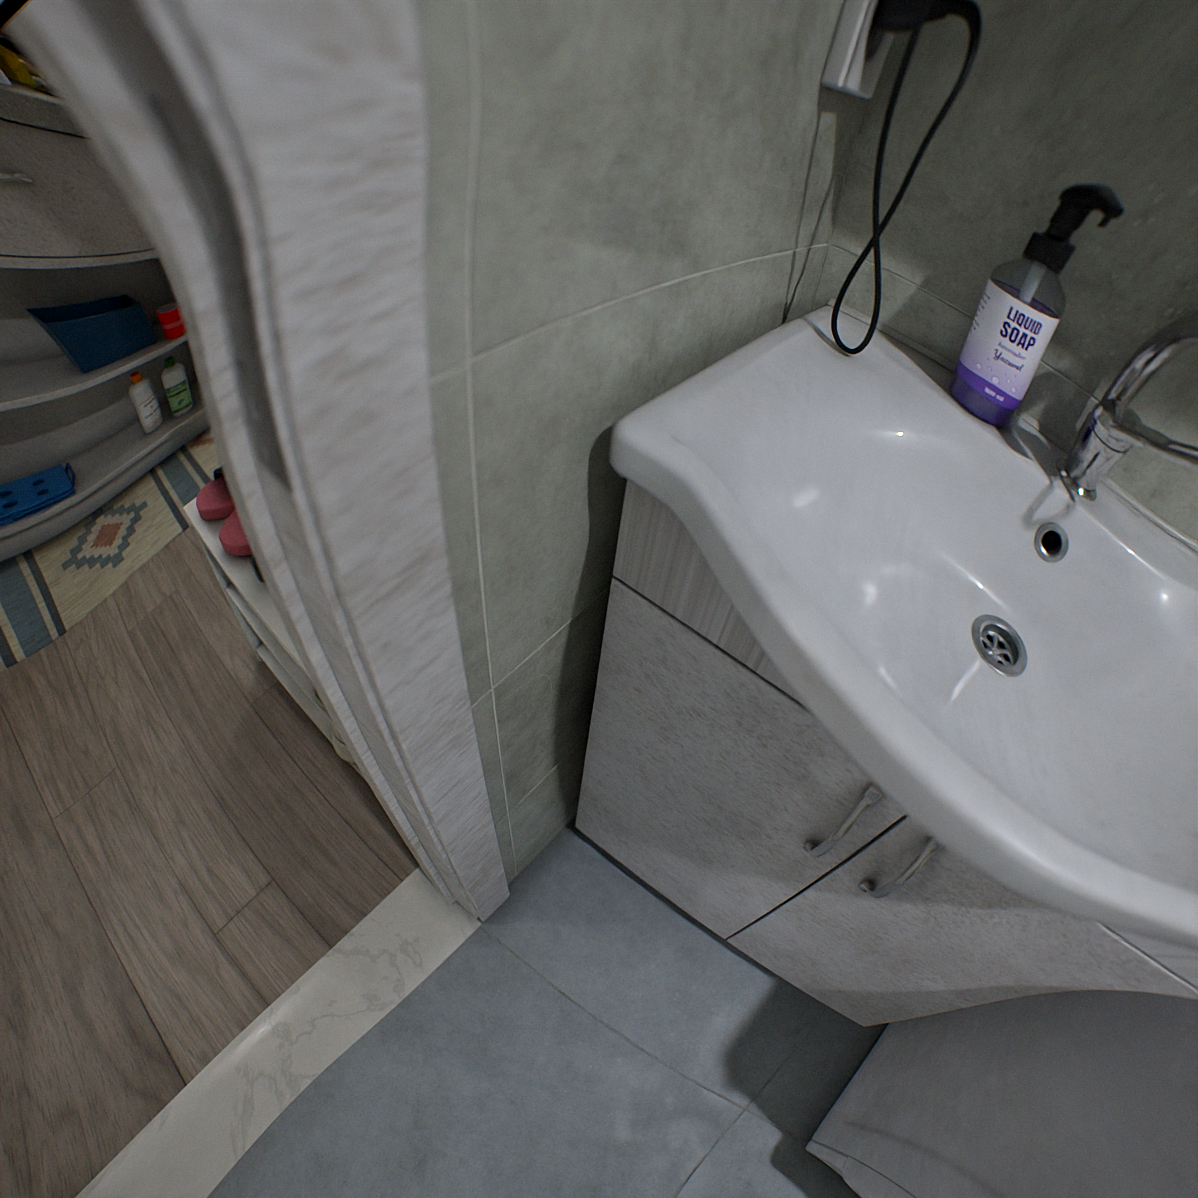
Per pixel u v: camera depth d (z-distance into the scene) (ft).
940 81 1.191
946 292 1.588
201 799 3.261
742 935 2.767
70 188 3.292
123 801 3.086
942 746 0.891
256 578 2.534
